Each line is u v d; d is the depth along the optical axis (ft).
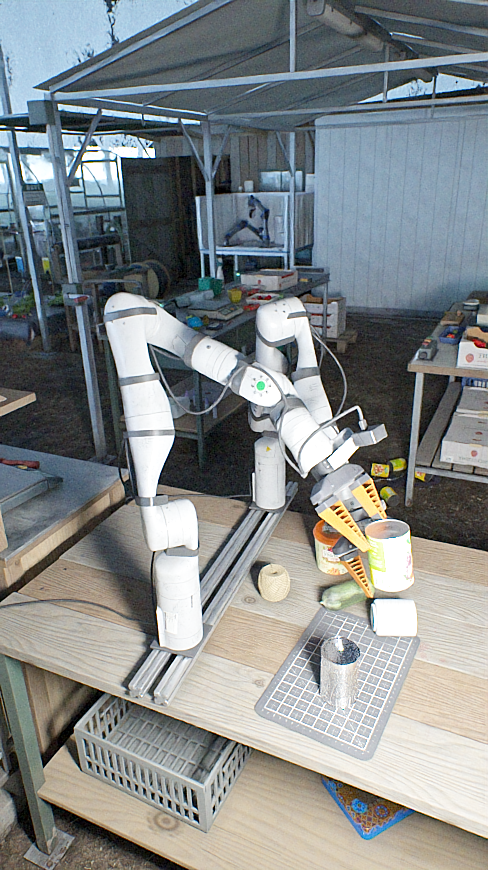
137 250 31.995
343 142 24.253
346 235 25.528
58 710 6.484
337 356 20.673
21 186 19.674
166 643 4.305
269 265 32.619
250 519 5.938
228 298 15.833
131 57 10.476
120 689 4.156
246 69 13.024
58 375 19.572
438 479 12.099
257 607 4.864
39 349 22.468
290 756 3.685
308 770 5.522
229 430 15.019
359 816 4.989
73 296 11.816
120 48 9.951
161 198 32.821
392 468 12.605
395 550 3.411
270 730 3.799
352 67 8.654
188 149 32.123
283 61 13.219
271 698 4.015
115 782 5.382
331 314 21.095
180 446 14.217
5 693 4.988
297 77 8.998
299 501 11.699
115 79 11.380
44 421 15.907
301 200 26.418
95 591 5.109
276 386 3.594
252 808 5.213
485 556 5.422
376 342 22.237
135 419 3.877
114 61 10.096
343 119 23.919
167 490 6.705
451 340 11.144
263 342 4.606
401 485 12.097
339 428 14.952
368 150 23.982
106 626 4.710
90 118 12.013
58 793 5.392
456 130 22.512
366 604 4.865
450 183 23.222
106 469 6.854
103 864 5.674
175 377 19.071
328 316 21.120
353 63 15.061
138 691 4.025
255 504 6.129
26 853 5.763
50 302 24.881
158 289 24.164
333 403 16.562
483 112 21.942
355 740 3.709
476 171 22.725
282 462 5.900
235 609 4.849
